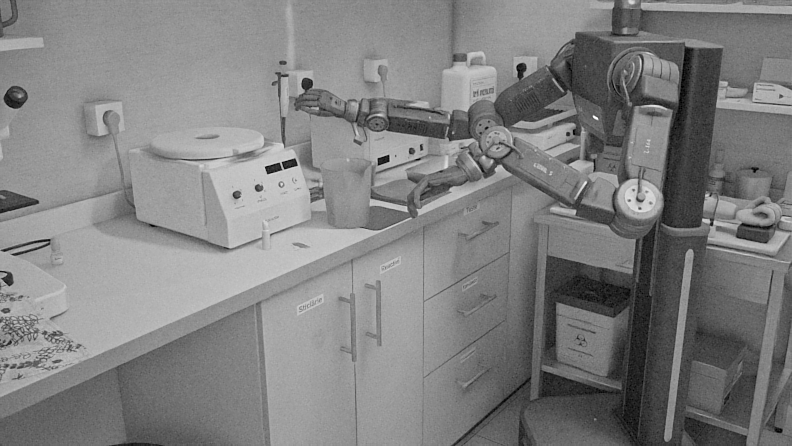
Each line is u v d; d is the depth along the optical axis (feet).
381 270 6.229
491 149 5.051
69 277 5.119
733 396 7.692
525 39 9.282
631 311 6.945
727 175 8.285
